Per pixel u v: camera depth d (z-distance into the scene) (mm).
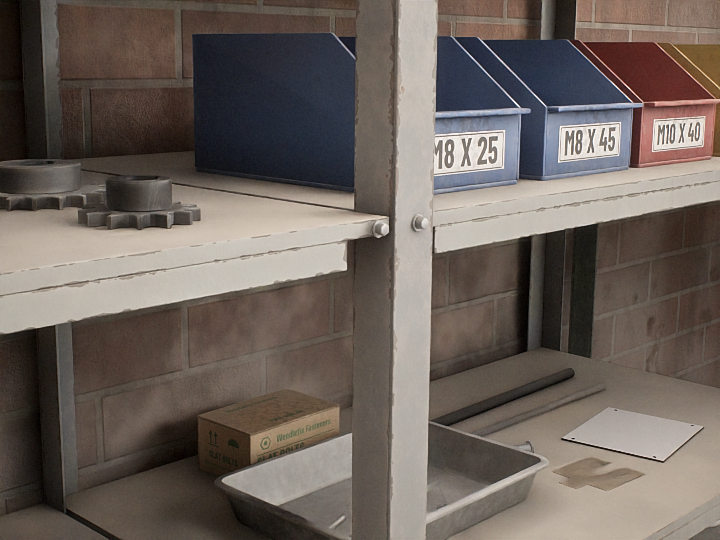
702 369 2261
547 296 1752
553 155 959
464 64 950
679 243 2111
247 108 938
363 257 760
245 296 1333
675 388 1557
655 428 1380
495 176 905
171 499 1153
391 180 731
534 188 899
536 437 1351
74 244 617
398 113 721
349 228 709
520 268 1741
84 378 1184
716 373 2312
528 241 1746
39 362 1114
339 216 733
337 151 866
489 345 1711
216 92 965
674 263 2108
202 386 1305
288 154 908
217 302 1303
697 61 1363
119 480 1202
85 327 1176
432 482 1177
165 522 1096
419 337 770
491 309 1701
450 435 1242
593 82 1071
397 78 716
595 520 1111
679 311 2151
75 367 1174
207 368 1306
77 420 1185
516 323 1755
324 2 1357
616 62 1239
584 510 1135
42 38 1026
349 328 1475
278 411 1240
